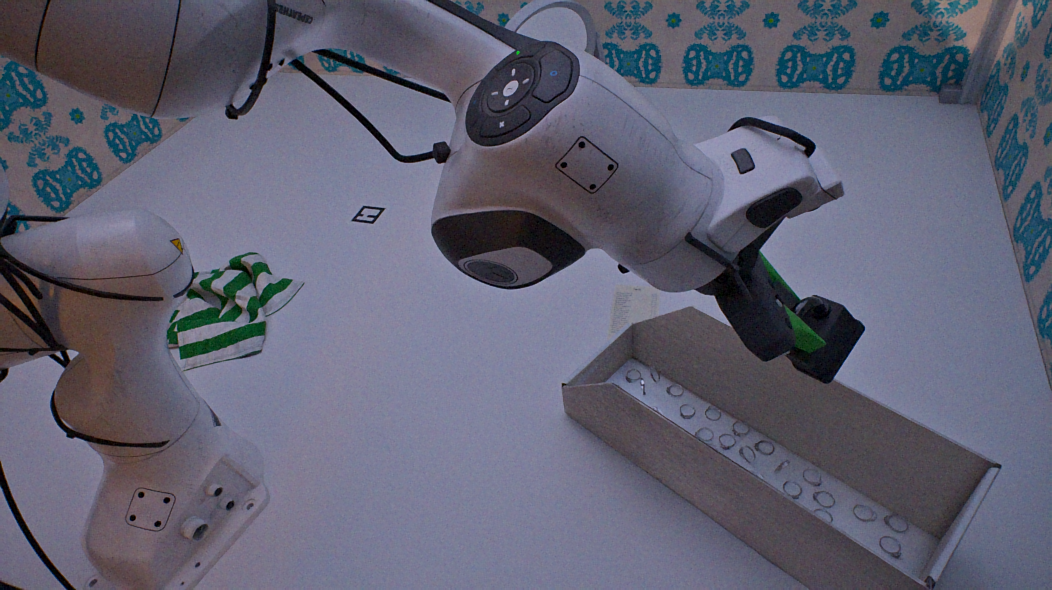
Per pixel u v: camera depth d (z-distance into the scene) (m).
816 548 0.581
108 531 0.696
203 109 0.352
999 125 1.074
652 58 1.381
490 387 0.873
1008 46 1.094
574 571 0.681
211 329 0.997
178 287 0.598
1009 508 0.673
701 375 0.792
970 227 0.978
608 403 0.711
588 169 0.343
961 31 1.165
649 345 0.837
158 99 0.327
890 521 0.675
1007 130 1.035
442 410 0.855
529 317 0.959
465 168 0.385
